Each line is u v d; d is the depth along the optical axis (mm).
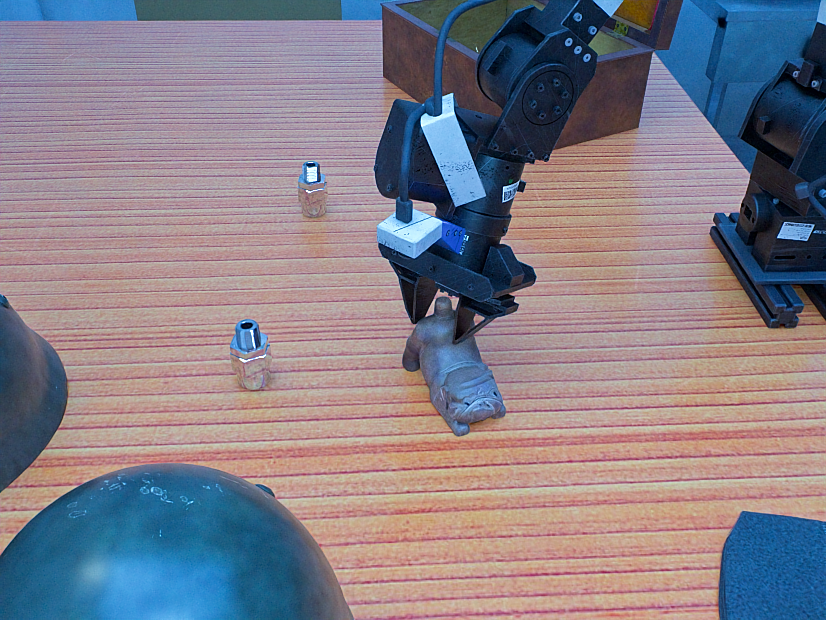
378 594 578
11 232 945
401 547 609
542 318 833
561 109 624
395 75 1297
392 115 643
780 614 555
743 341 809
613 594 581
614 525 628
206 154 1109
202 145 1130
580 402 736
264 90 1285
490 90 641
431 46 1174
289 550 456
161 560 408
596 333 815
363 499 645
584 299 860
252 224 968
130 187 1033
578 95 631
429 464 675
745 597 565
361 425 709
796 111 749
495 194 660
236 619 407
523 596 578
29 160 1087
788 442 701
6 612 404
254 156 1106
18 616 399
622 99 1149
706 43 2587
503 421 715
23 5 2213
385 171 646
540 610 570
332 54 1414
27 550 425
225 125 1182
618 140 1163
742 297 867
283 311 835
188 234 948
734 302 860
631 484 661
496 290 655
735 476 670
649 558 605
